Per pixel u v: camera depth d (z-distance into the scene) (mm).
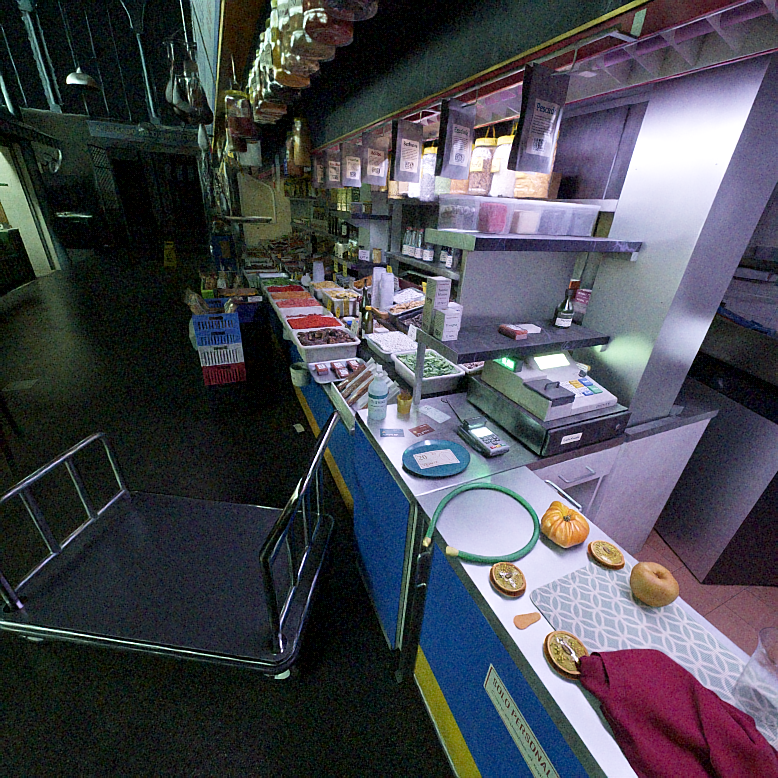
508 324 1347
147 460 2438
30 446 2505
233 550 1515
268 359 3416
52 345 4132
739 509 1629
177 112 3065
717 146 1029
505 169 1507
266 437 2746
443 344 1188
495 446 1180
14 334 4376
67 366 3664
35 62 9649
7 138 6512
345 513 2111
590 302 1453
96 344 4228
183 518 1652
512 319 1479
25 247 7598
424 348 1367
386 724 1259
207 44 2631
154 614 1268
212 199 5564
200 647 1183
